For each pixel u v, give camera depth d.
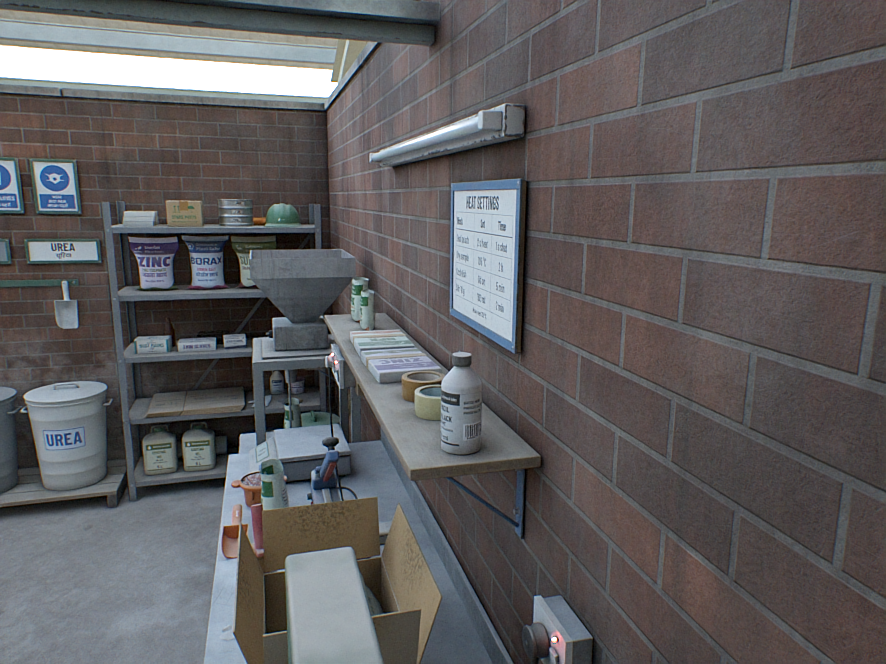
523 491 1.243
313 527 1.430
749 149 0.644
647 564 0.853
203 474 4.124
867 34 0.520
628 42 0.840
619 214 0.877
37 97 3.871
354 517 1.454
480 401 1.150
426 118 1.834
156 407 4.050
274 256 3.050
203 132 4.141
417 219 1.995
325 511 1.438
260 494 2.127
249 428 4.589
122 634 2.820
